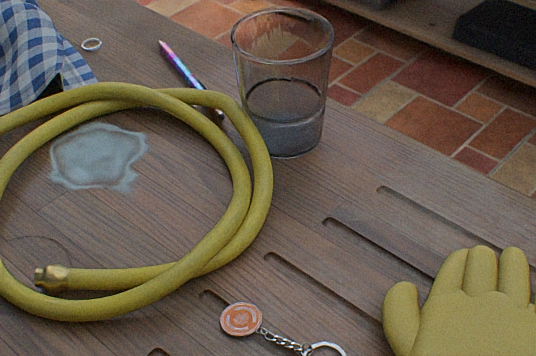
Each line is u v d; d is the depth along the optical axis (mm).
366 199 582
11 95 678
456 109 2137
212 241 514
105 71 722
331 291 518
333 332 491
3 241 560
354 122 653
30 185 605
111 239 558
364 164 612
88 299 517
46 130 633
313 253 542
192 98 650
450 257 512
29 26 704
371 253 547
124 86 653
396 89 2216
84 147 637
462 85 2221
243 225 542
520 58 2091
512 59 2115
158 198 589
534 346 430
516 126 2073
